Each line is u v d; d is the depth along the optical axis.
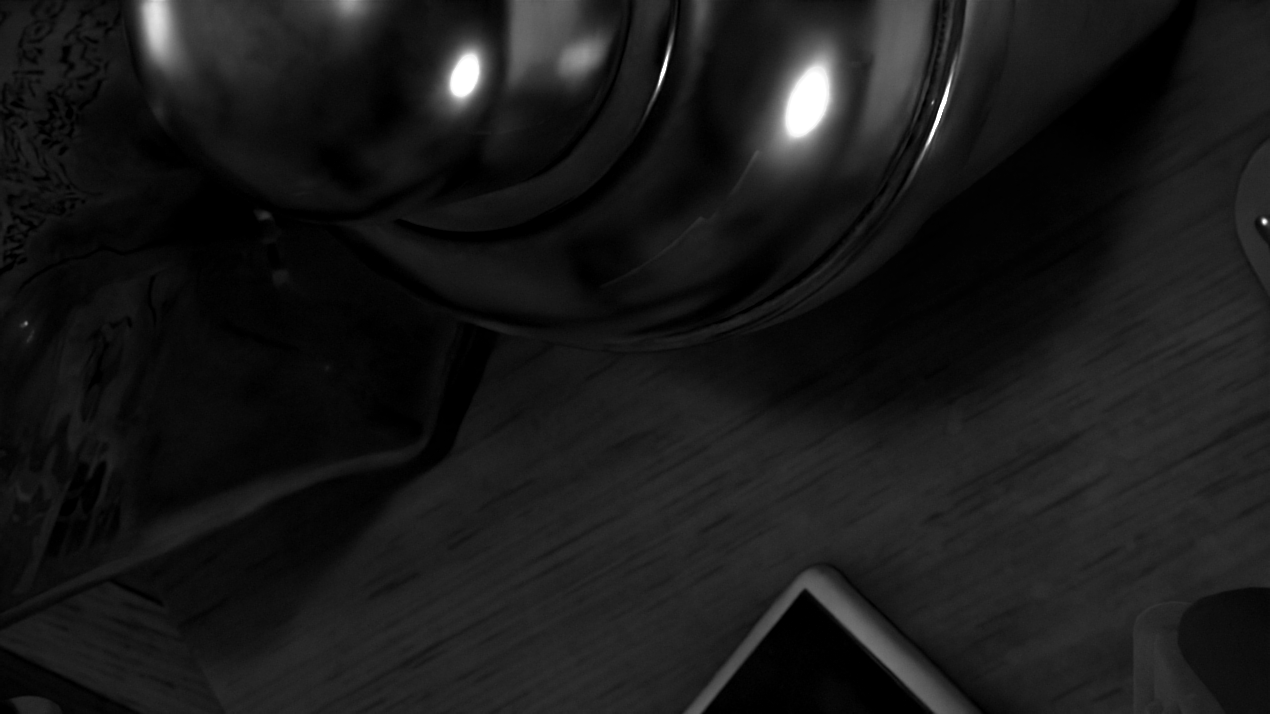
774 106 0.296
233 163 0.279
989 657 0.481
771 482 0.495
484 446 0.522
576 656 0.522
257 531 0.552
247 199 0.285
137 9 0.279
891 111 0.306
